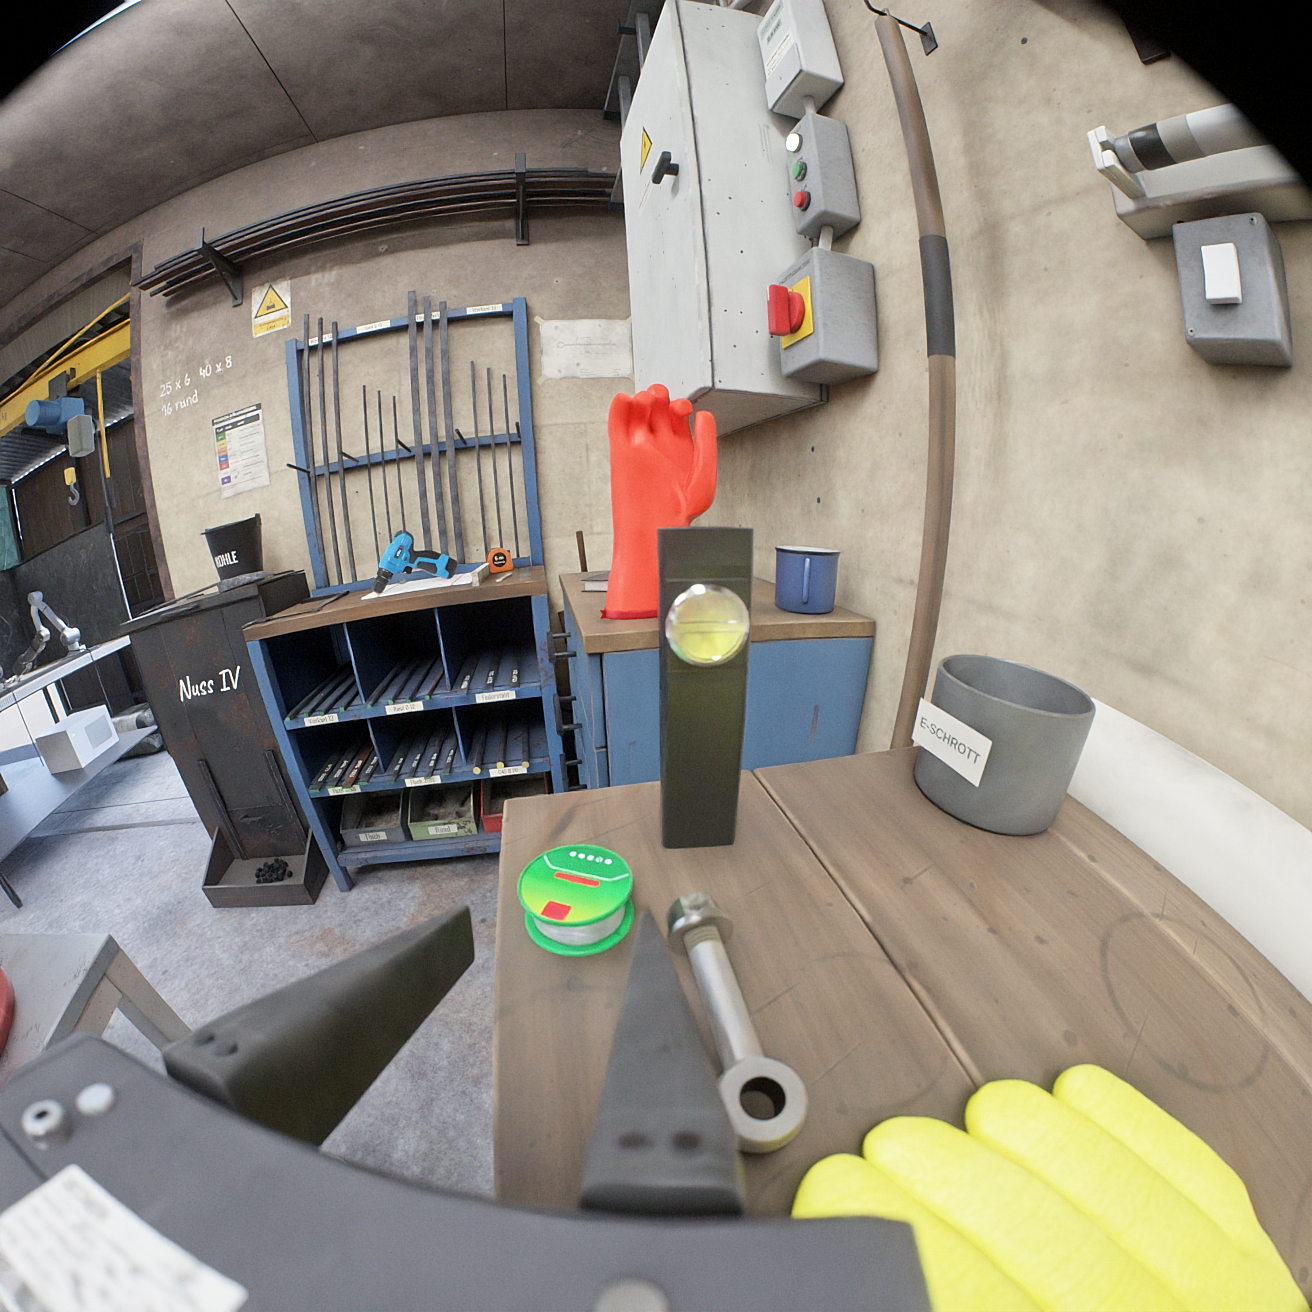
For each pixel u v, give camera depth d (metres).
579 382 1.298
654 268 0.563
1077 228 0.130
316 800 1.279
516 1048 0.135
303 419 1.166
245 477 1.219
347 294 1.009
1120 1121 0.068
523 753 1.313
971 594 0.388
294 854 1.495
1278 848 0.097
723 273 0.433
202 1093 0.050
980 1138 0.085
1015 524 0.314
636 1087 0.059
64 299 0.625
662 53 0.254
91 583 1.856
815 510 0.636
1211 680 0.169
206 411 1.073
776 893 0.191
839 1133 0.102
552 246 1.049
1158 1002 0.103
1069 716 0.169
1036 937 0.147
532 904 0.169
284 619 1.023
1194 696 0.183
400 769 1.300
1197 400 0.121
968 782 0.210
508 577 1.188
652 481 0.505
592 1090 0.122
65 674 1.520
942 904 0.173
